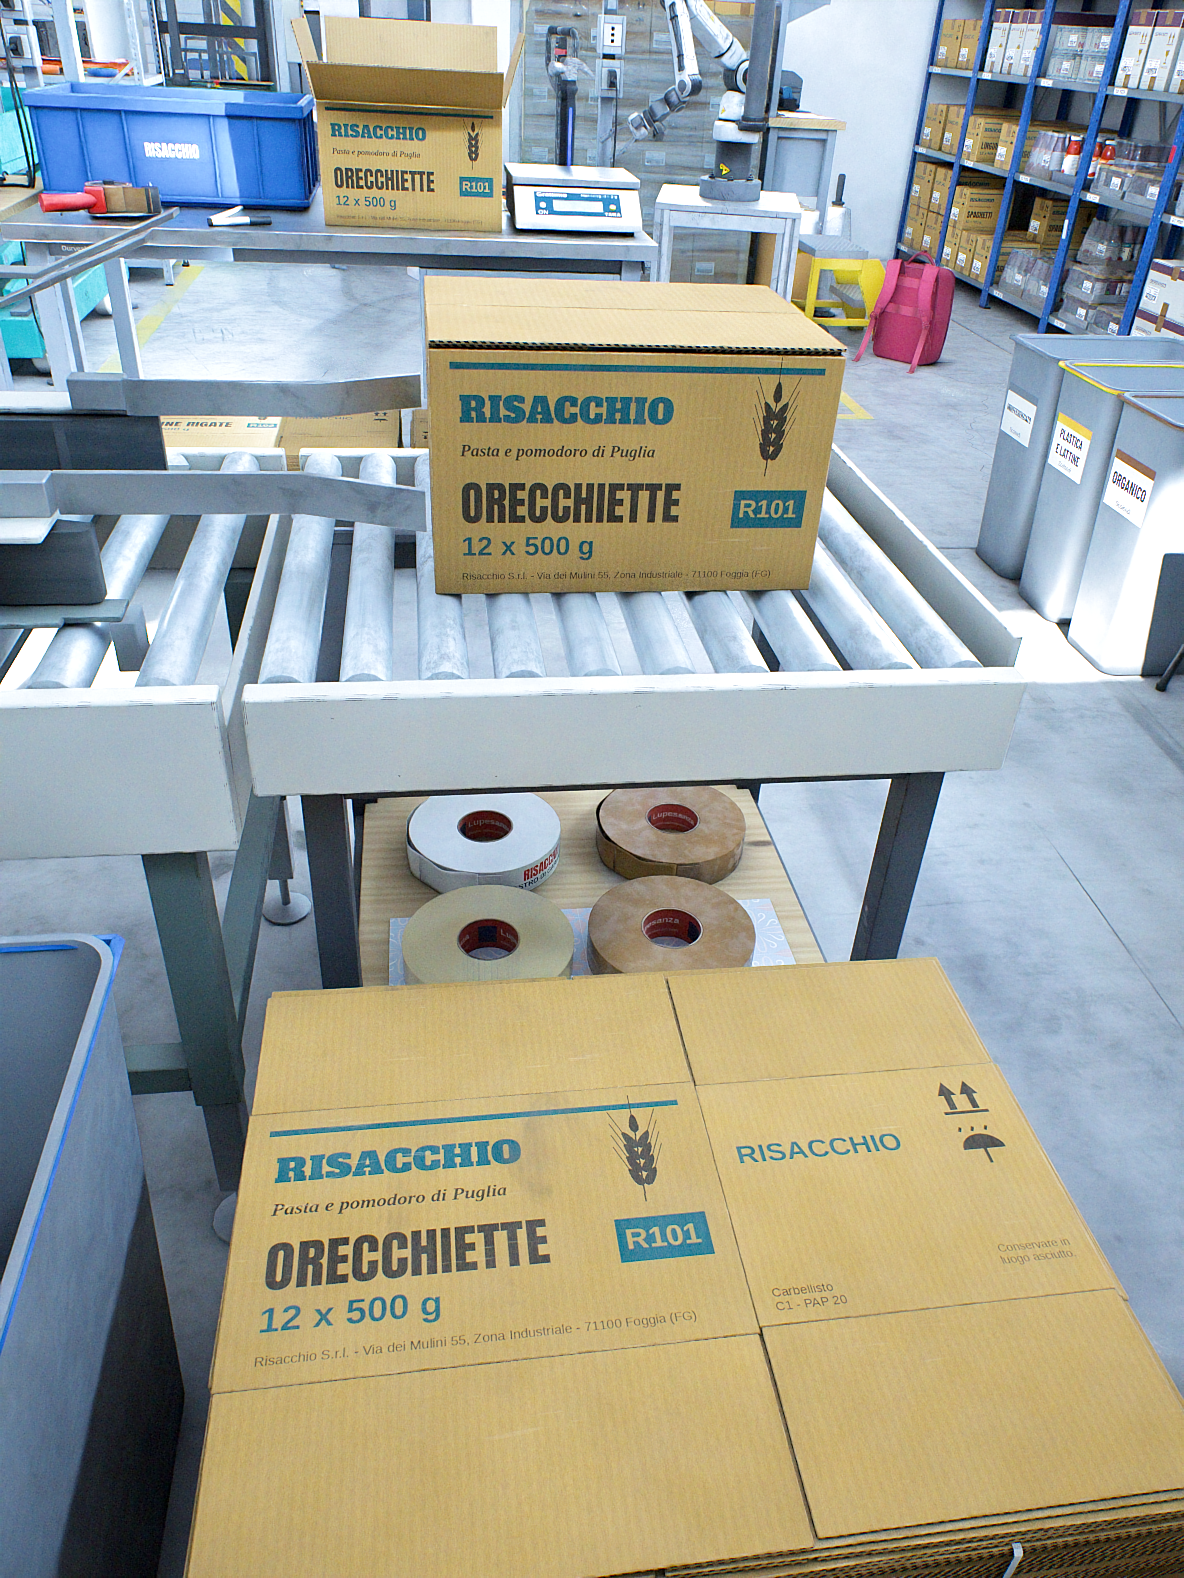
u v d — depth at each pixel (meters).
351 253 2.542
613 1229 0.912
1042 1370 0.834
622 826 1.684
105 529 1.542
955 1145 0.999
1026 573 3.139
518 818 1.687
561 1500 0.744
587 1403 0.797
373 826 1.735
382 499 1.059
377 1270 0.872
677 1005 1.125
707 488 1.144
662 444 1.112
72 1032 0.998
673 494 1.142
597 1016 1.106
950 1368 0.831
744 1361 0.828
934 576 1.264
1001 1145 1.002
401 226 2.578
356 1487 0.744
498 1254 0.888
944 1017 1.130
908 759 1.123
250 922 1.451
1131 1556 0.795
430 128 2.478
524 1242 0.898
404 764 1.044
